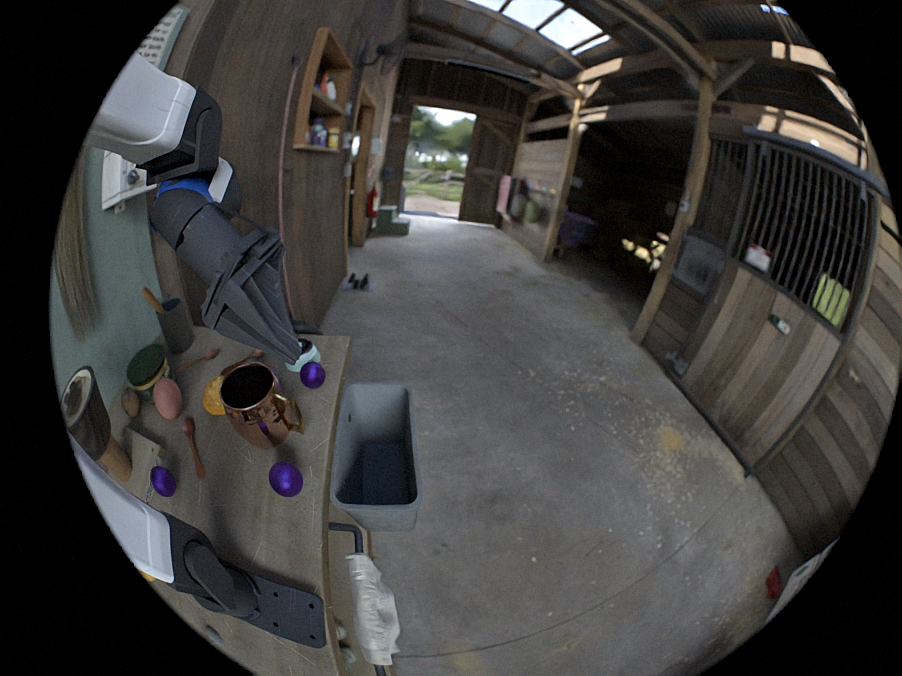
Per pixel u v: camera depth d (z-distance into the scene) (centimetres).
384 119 373.7
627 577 59.6
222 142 42.5
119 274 14.7
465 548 76.2
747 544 47.0
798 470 53.2
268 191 82.6
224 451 20.3
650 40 152.8
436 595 55.6
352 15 84.7
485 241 503.2
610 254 600.7
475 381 168.0
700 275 175.4
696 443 131.1
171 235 10.6
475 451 121.6
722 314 147.7
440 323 221.5
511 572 67.7
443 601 53.6
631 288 426.6
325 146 151.7
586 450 128.6
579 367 198.7
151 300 21.0
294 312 129.8
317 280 171.3
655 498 97.3
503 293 298.7
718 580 36.7
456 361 182.3
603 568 66.4
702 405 156.7
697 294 177.8
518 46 304.9
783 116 55.4
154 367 18.7
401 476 48.3
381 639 11.1
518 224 546.8
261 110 56.3
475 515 90.7
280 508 18.1
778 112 58.3
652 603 42.6
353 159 1857.5
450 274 321.4
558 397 165.5
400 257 346.8
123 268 15.8
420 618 45.2
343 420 38.5
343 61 108.5
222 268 13.1
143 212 19.3
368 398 47.3
